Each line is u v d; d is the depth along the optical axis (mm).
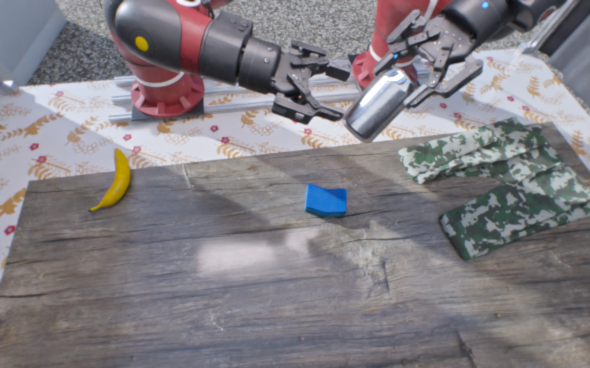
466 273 708
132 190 773
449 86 418
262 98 952
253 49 430
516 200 804
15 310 626
